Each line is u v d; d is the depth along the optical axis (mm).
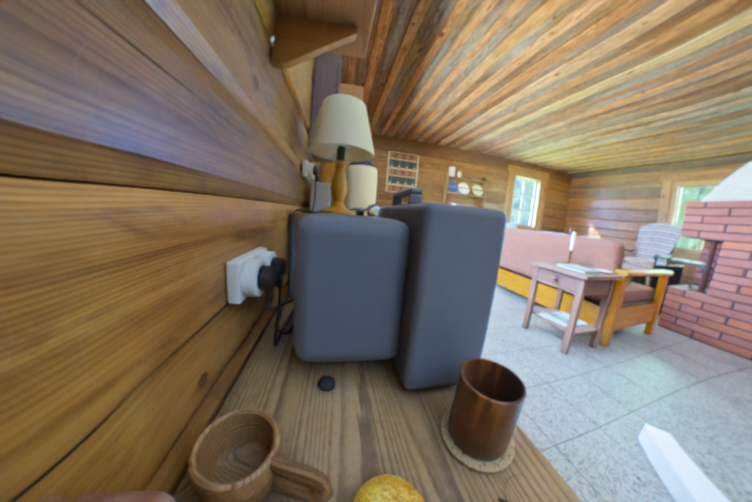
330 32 388
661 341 1391
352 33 395
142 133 140
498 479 200
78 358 98
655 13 847
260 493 155
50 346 85
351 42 442
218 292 276
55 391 86
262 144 402
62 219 90
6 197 71
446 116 2654
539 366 1171
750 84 1153
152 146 152
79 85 89
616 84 1444
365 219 324
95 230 111
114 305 125
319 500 158
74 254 98
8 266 71
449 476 206
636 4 827
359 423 270
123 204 132
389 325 336
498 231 298
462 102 2269
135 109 129
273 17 357
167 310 181
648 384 948
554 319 1462
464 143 3568
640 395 878
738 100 1282
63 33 80
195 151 209
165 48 143
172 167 180
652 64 1135
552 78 1599
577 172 4217
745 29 878
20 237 74
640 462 577
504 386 262
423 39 1440
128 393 131
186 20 158
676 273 1869
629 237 3279
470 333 318
